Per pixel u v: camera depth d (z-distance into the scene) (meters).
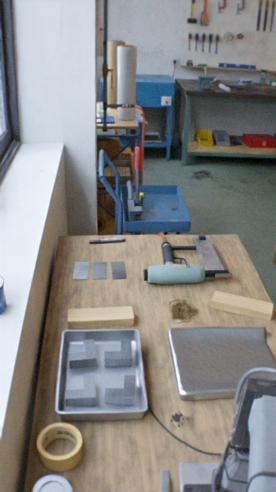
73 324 1.330
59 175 2.049
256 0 4.578
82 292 1.496
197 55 4.882
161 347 1.281
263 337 1.314
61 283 1.536
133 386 1.104
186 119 4.598
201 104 5.214
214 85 4.741
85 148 2.289
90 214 2.492
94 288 1.518
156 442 1.000
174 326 1.362
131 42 4.781
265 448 0.458
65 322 1.361
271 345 1.294
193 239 1.783
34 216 1.550
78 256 1.688
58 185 2.004
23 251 1.349
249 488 0.426
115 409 1.080
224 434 1.021
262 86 4.895
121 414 1.034
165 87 4.544
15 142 2.174
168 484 0.893
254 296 1.503
